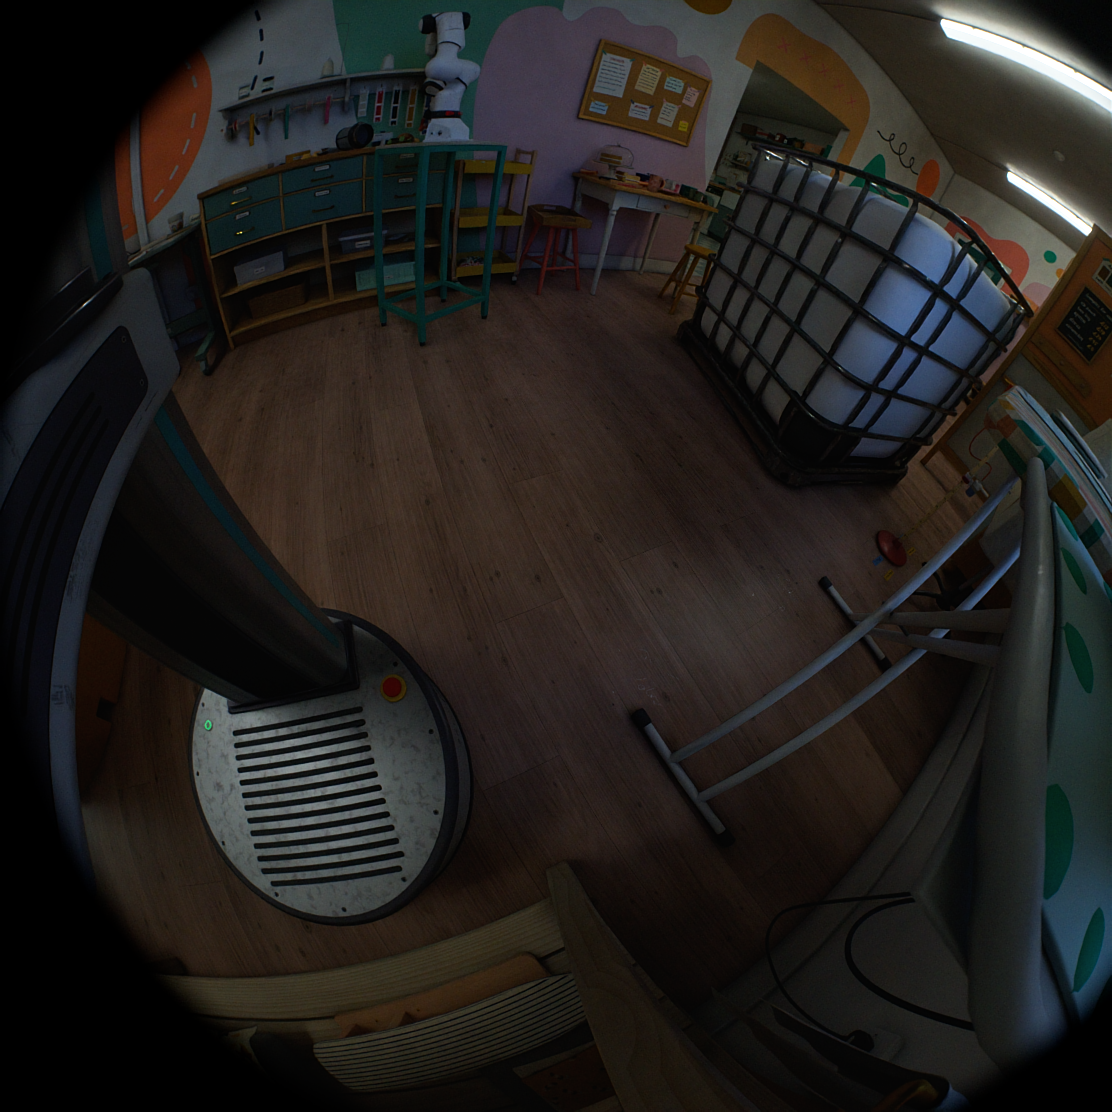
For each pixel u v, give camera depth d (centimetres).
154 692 42.3
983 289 85.4
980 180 243.5
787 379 138.5
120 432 6.3
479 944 34.7
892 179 273.8
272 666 36.3
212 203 55.6
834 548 139.3
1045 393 132.5
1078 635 5.6
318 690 47.0
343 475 99.7
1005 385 153.0
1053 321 112.3
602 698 86.6
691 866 67.0
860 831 77.7
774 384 145.6
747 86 251.7
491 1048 17.5
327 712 46.7
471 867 56.2
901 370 112.5
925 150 238.7
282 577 35.0
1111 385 94.0
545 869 60.1
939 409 134.2
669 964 51.0
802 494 152.7
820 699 100.3
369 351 137.1
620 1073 7.1
